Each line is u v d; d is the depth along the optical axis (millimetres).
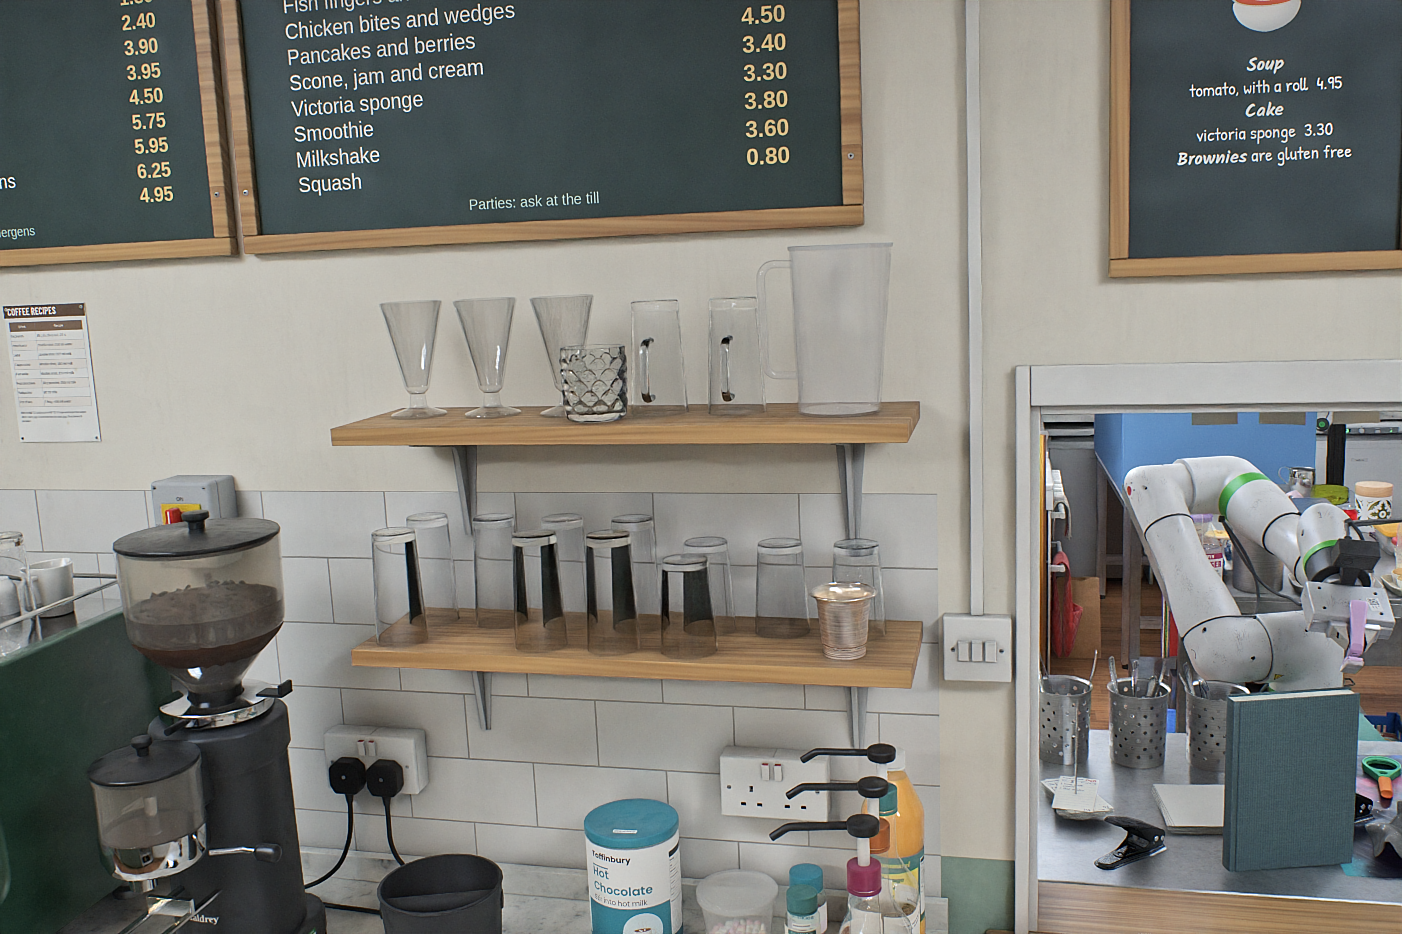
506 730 1840
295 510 1860
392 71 1694
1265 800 1813
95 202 1836
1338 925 1676
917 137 1562
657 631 1671
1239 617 2501
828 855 1756
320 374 1812
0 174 1866
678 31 1596
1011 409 1592
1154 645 5609
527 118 1662
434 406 1778
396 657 1634
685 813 1796
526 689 1821
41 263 1865
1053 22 1502
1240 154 1471
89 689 1735
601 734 1805
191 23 1751
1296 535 2363
